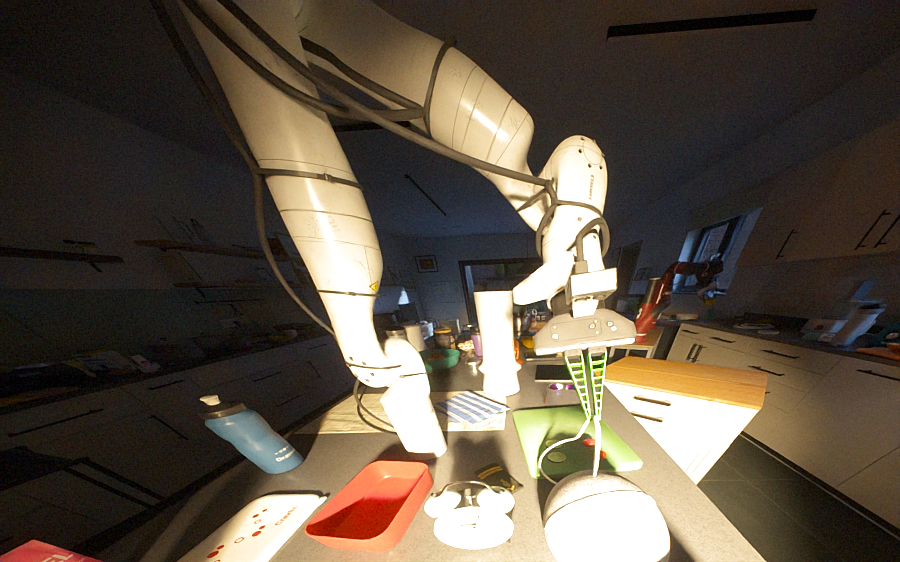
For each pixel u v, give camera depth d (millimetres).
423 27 1208
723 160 2664
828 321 1503
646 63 1457
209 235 2078
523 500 449
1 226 1306
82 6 1065
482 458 565
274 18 181
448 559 355
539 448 567
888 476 1133
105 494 1247
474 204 3722
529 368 1185
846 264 1696
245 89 199
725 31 1254
